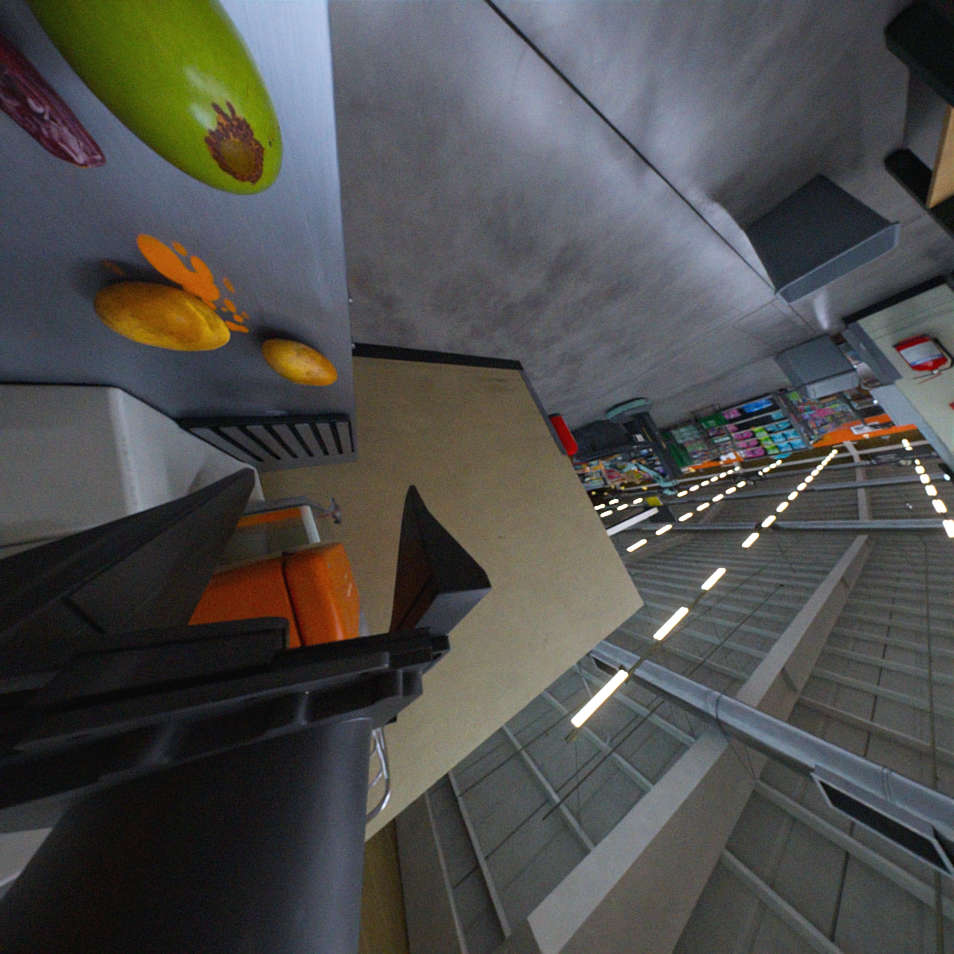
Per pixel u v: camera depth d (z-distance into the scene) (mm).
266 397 415
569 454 1588
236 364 330
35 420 273
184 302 214
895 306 2085
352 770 55
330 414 525
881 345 2183
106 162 151
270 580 326
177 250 200
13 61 110
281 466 771
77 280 203
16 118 122
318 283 253
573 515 1354
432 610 81
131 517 65
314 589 343
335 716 52
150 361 294
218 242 202
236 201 181
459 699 822
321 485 863
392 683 56
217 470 493
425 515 109
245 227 197
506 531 1130
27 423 270
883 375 2298
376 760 685
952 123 591
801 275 945
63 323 232
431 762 735
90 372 289
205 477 443
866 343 2237
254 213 190
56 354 258
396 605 111
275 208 190
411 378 1195
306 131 158
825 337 2646
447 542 96
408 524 117
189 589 82
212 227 192
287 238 210
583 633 1121
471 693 843
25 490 254
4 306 208
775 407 6020
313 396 445
